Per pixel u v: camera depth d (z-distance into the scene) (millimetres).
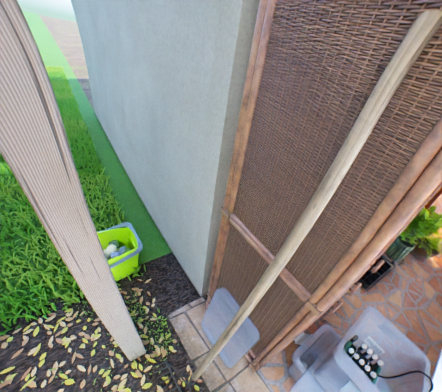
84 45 2562
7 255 1311
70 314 1152
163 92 985
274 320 773
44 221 389
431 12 241
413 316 1456
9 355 984
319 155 456
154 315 1244
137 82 1246
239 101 670
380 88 285
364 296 1540
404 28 282
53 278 1259
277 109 511
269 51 473
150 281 1410
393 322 1405
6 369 946
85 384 943
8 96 264
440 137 277
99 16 1581
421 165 305
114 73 1651
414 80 289
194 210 1063
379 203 379
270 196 618
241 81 628
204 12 603
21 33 242
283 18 420
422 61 277
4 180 1836
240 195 727
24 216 1573
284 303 700
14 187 1730
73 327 1110
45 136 313
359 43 327
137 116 1413
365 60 330
